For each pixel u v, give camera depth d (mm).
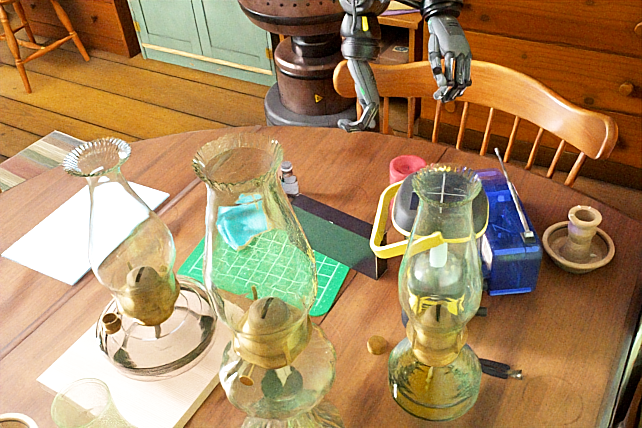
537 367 863
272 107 1636
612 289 957
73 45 3566
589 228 947
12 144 2816
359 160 1258
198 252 1085
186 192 1222
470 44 2261
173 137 1375
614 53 2031
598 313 924
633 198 2224
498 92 1270
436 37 953
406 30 2763
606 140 1074
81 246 1119
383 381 864
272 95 1683
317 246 1053
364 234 964
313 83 1533
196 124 2824
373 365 885
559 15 2041
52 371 895
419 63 1315
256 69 2995
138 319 836
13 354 950
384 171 1224
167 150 1338
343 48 1045
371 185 1194
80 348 923
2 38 3352
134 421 824
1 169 2646
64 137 2802
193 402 840
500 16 2143
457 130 2507
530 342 895
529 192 1143
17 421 828
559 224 1025
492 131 2429
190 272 1050
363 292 991
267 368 653
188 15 3012
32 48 3264
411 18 2405
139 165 1304
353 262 1014
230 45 2998
